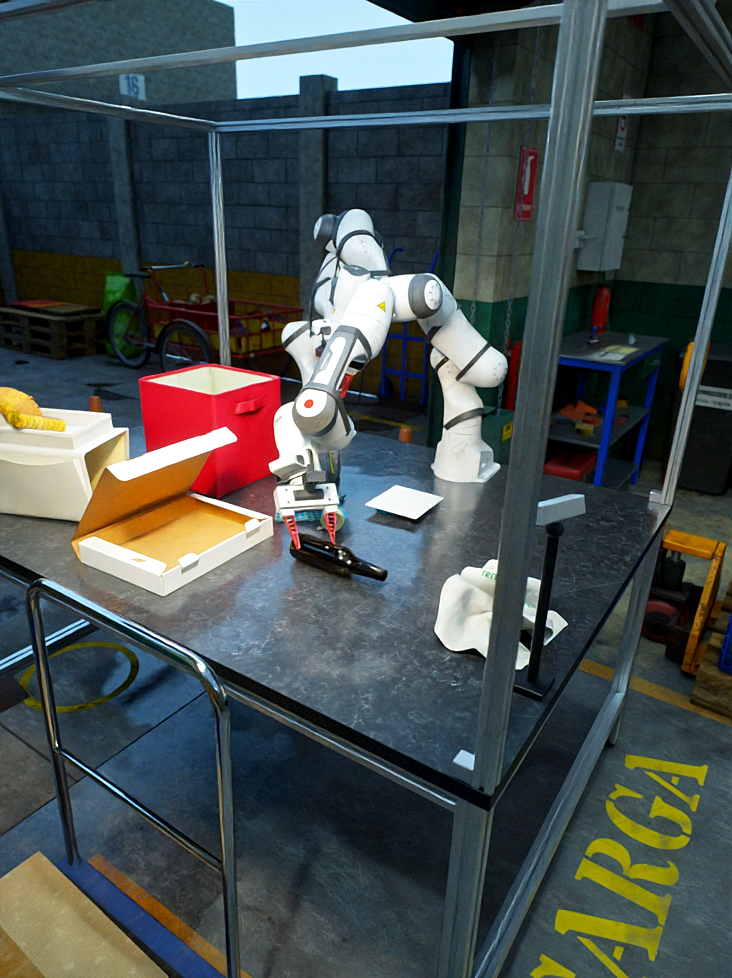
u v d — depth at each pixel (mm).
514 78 2732
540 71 2913
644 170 4317
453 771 918
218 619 1259
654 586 2677
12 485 1594
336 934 1565
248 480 1873
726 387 3937
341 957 1517
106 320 7014
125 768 2008
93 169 7475
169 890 1653
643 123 4244
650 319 4559
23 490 1594
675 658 2553
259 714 2243
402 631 1242
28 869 1290
